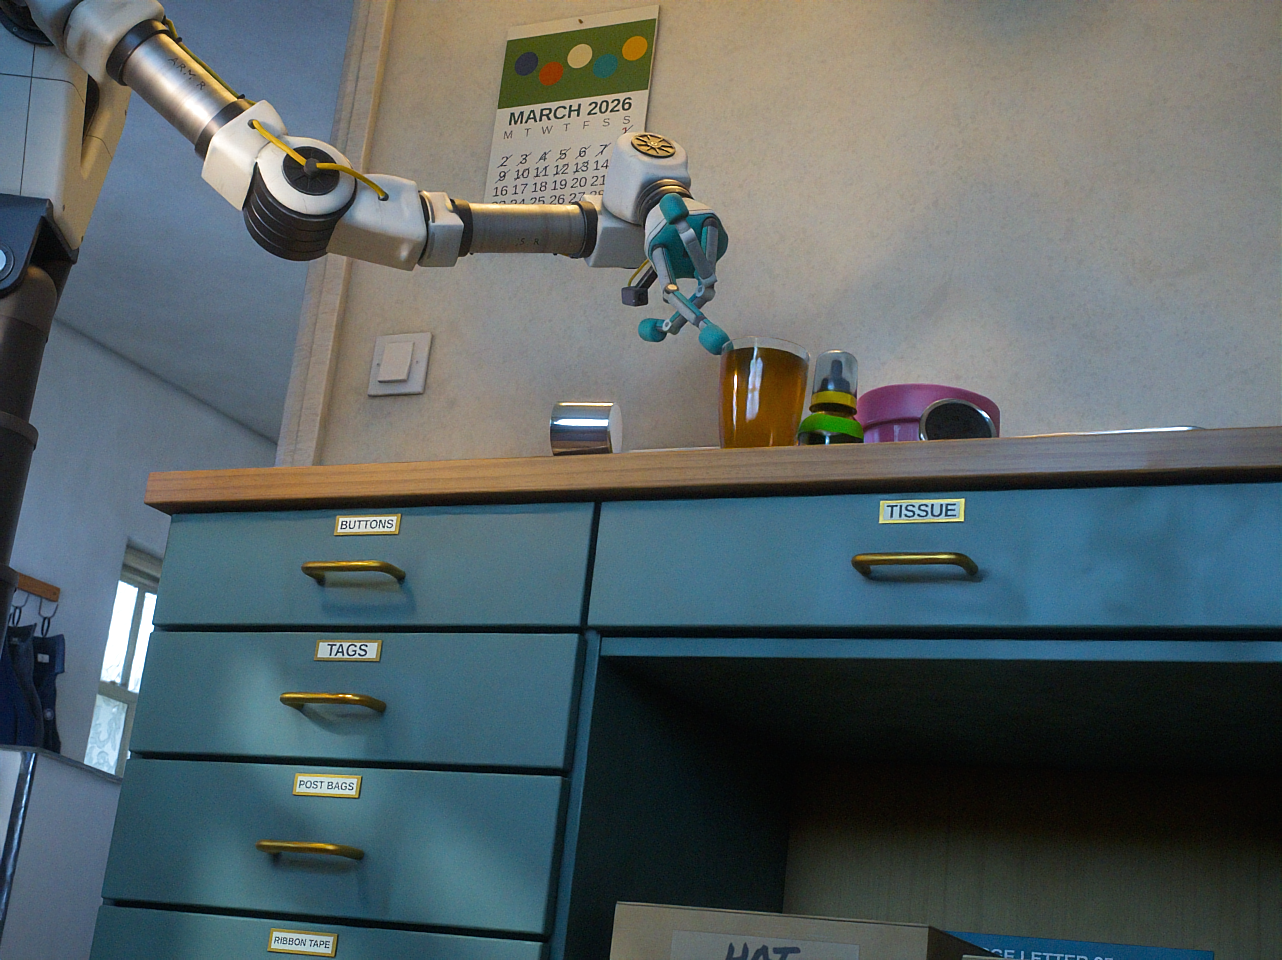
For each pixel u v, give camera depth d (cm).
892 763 205.3
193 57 193.1
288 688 178.8
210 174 190.5
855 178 234.6
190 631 191.3
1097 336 214.7
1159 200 216.7
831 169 236.5
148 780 182.4
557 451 171.9
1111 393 211.9
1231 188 213.5
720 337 176.5
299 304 613.2
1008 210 224.4
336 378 259.6
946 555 151.2
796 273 234.0
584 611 168.5
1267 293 207.9
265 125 188.7
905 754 199.0
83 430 663.0
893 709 176.7
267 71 466.0
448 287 256.3
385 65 273.8
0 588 192.8
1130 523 149.4
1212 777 191.1
